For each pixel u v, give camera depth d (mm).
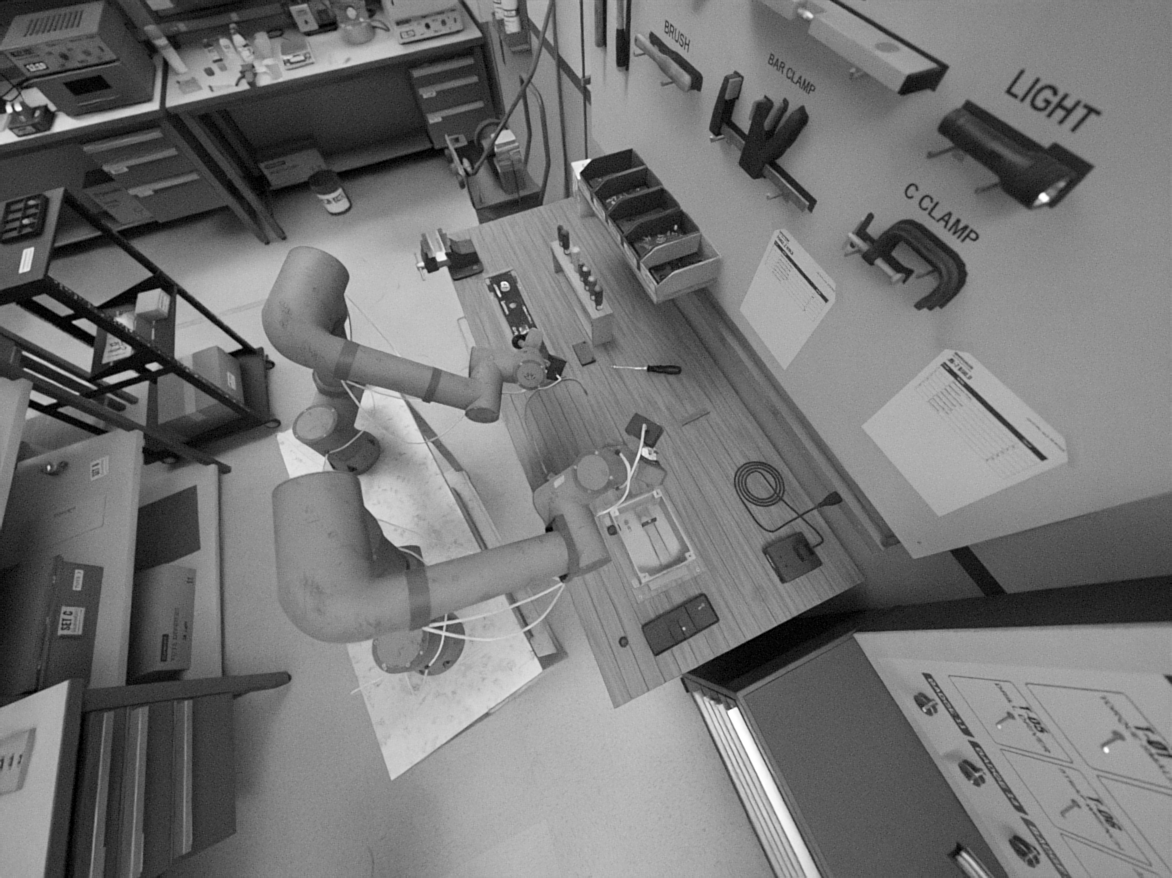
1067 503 601
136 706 1213
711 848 1551
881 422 852
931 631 761
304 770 1686
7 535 1623
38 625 1311
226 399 2068
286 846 1584
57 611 1374
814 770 885
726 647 1054
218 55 2495
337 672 1840
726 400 1375
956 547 798
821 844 833
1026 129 498
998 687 666
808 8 651
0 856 910
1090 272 492
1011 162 491
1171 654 446
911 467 824
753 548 1161
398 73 3157
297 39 2514
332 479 619
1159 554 558
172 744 1271
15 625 1313
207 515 2053
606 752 1688
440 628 965
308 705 1787
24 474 1739
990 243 572
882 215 696
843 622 1150
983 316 613
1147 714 487
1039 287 541
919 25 557
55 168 2852
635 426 875
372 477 1274
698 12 907
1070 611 574
